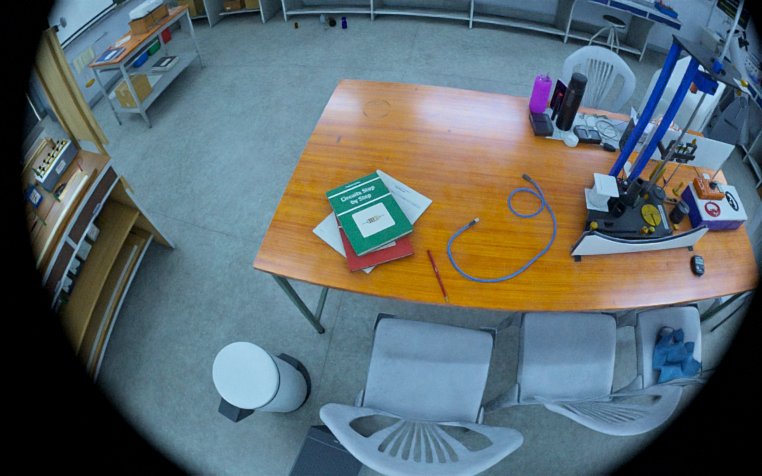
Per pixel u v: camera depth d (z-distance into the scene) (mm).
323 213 994
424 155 1156
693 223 880
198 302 1472
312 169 1115
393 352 992
